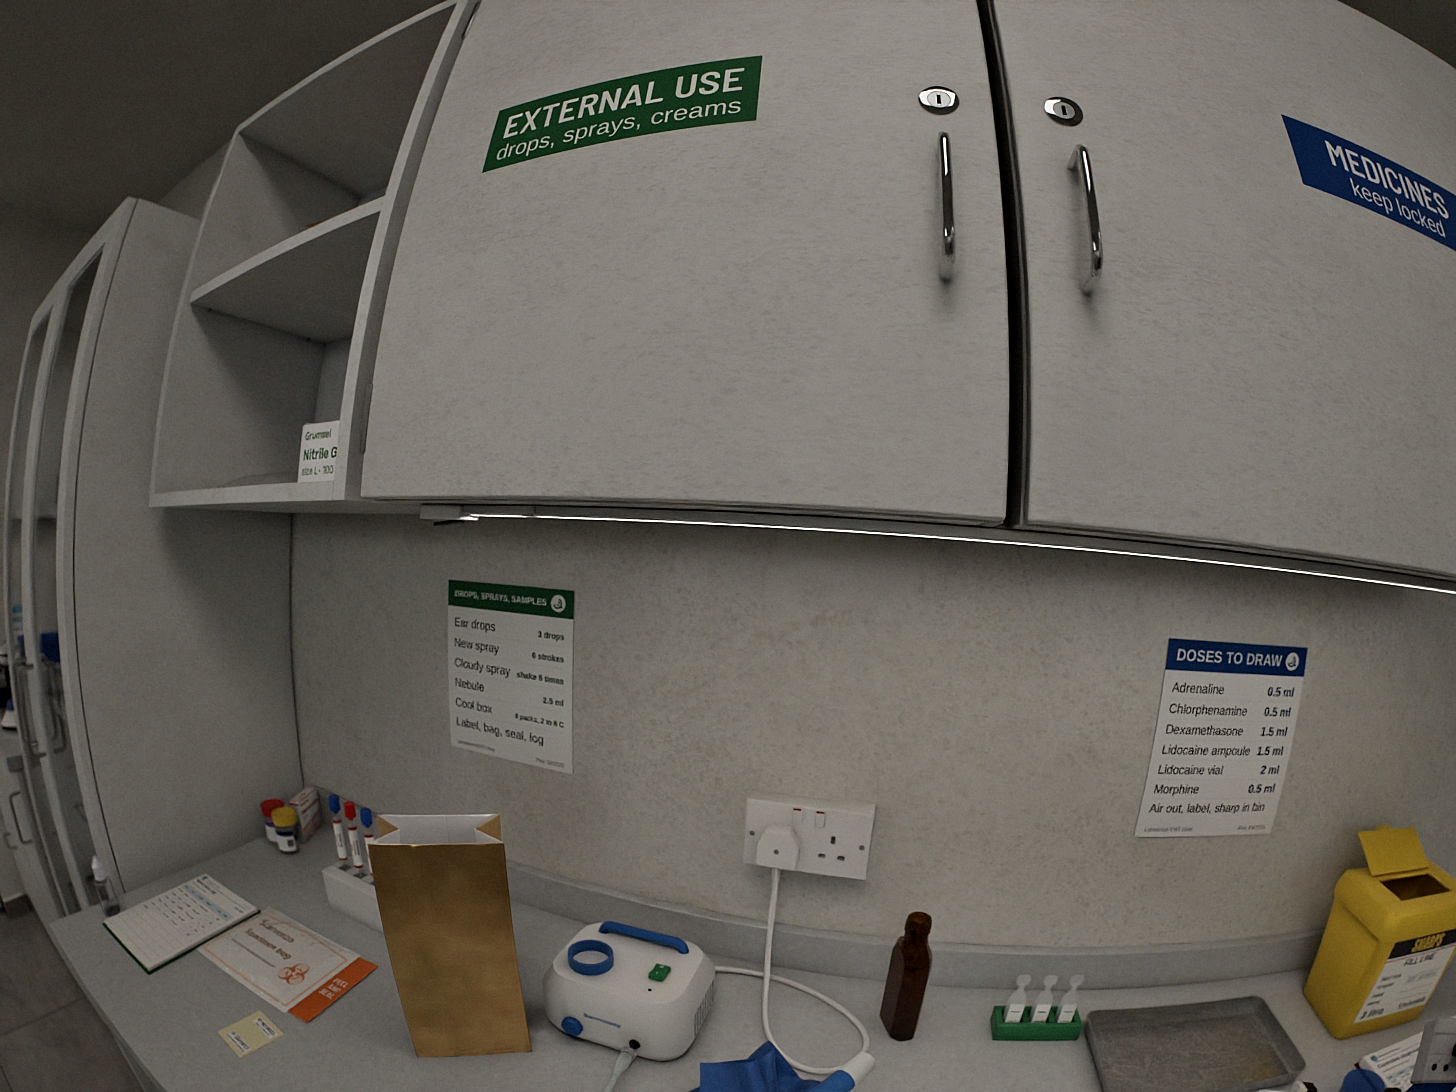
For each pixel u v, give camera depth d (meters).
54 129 0.501
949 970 0.667
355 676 0.870
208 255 0.564
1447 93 0.193
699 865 0.751
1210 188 0.298
